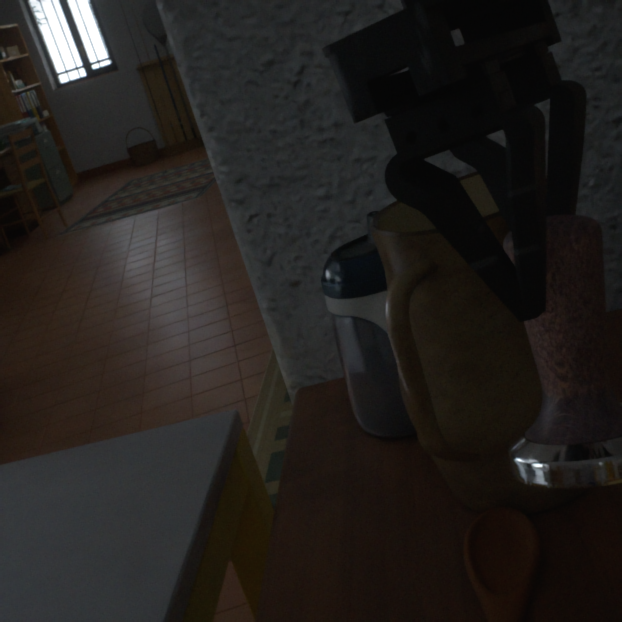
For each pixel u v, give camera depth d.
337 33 0.652
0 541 0.600
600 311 0.331
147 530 0.557
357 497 0.565
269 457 2.821
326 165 0.687
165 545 0.534
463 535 0.498
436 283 0.452
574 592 0.431
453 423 0.473
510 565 0.450
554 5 0.638
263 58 0.661
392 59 0.266
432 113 0.297
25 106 9.741
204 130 0.687
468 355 0.456
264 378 3.426
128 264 5.894
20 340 4.946
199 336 4.119
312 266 0.716
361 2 0.644
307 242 0.710
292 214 0.702
